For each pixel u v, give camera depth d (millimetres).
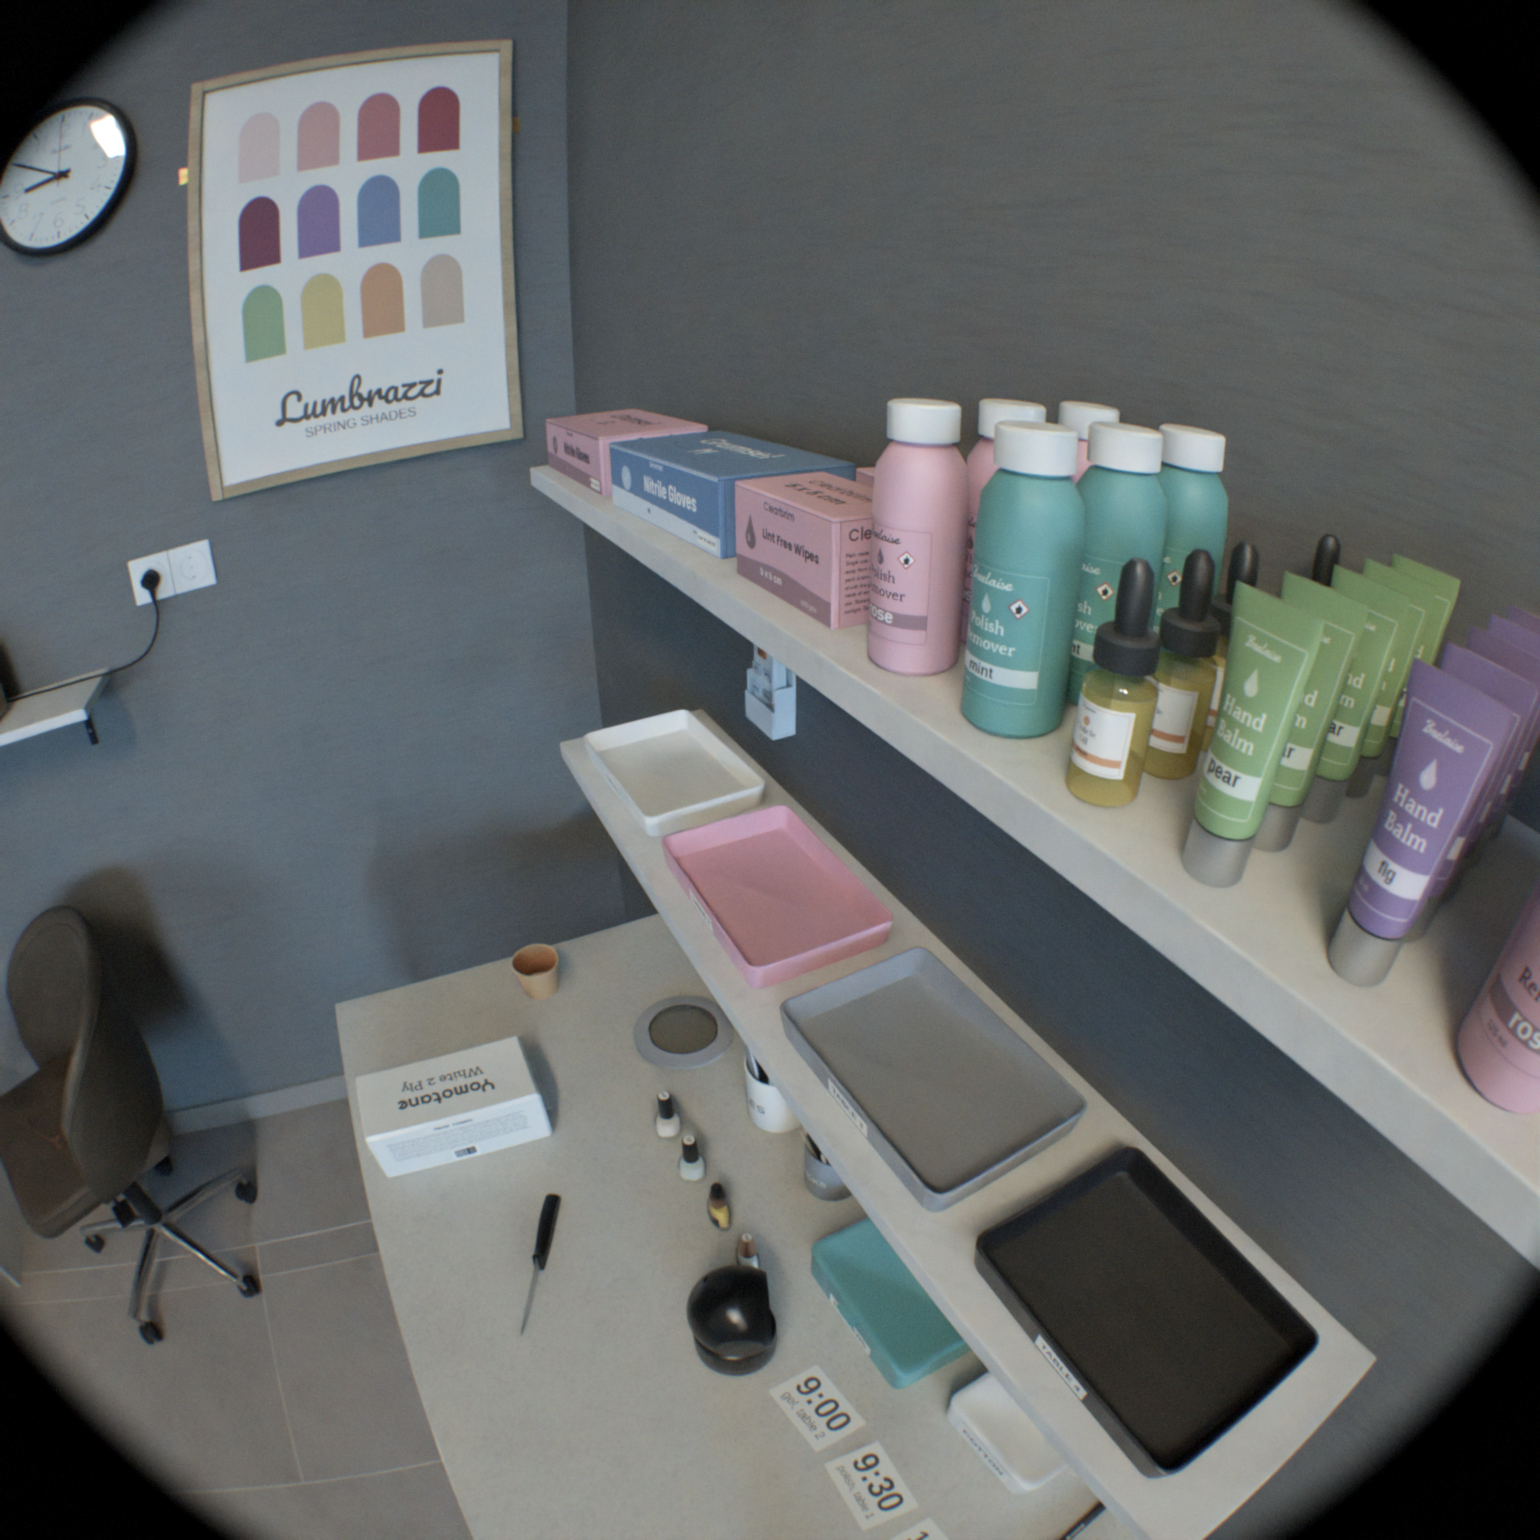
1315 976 214
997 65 428
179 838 1431
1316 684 242
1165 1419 348
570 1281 803
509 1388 671
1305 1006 206
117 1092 1047
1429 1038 183
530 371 1412
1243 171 315
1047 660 331
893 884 841
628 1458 609
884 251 606
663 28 814
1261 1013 222
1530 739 220
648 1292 796
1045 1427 370
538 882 1885
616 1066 1102
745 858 899
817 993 692
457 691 1612
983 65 438
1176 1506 292
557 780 1800
